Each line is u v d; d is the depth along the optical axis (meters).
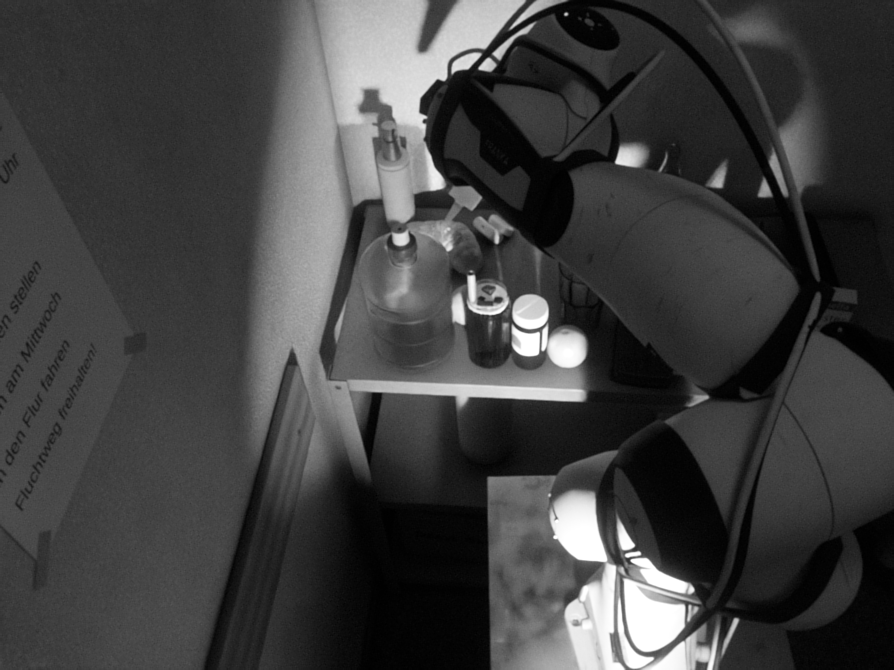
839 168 1.403
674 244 0.529
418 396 1.754
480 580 1.885
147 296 0.751
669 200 0.562
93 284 0.657
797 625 0.565
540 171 0.605
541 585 1.147
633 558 0.785
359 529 1.750
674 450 0.500
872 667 1.825
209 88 0.871
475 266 1.401
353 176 1.513
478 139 0.696
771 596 0.559
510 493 1.236
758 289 0.491
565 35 0.757
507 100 0.734
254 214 1.025
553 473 1.627
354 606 1.731
